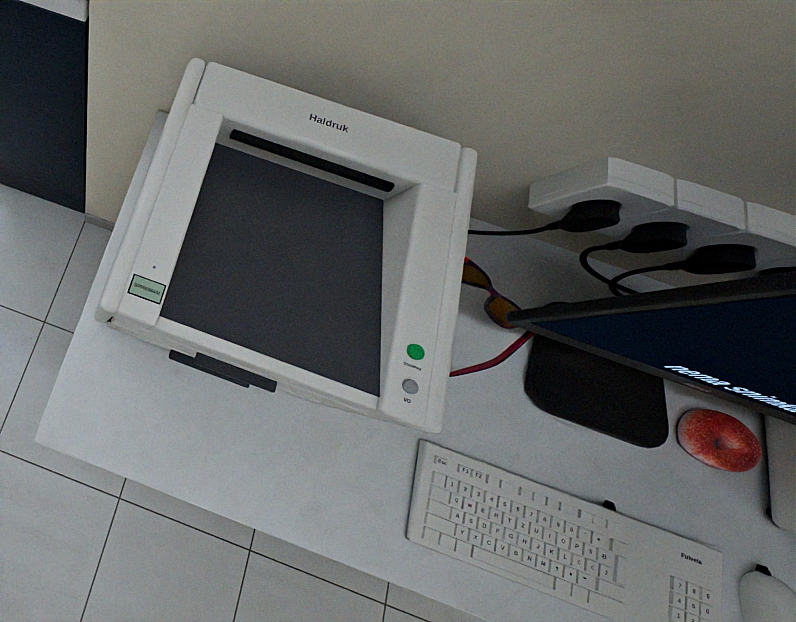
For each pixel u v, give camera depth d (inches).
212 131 16.33
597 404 21.59
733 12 11.74
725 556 20.42
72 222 54.73
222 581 44.61
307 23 16.76
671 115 15.05
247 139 17.00
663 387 21.95
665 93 14.41
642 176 17.26
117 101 26.68
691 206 16.97
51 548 44.82
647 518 20.74
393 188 17.05
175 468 20.52
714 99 14.04
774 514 20.56
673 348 16.32
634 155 17.10
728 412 22.28
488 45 15.02
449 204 15.88
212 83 16.83
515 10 13.65
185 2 17.87
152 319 14.29
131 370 21.68
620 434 21.23
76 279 52.73
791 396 16.49
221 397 21.49
